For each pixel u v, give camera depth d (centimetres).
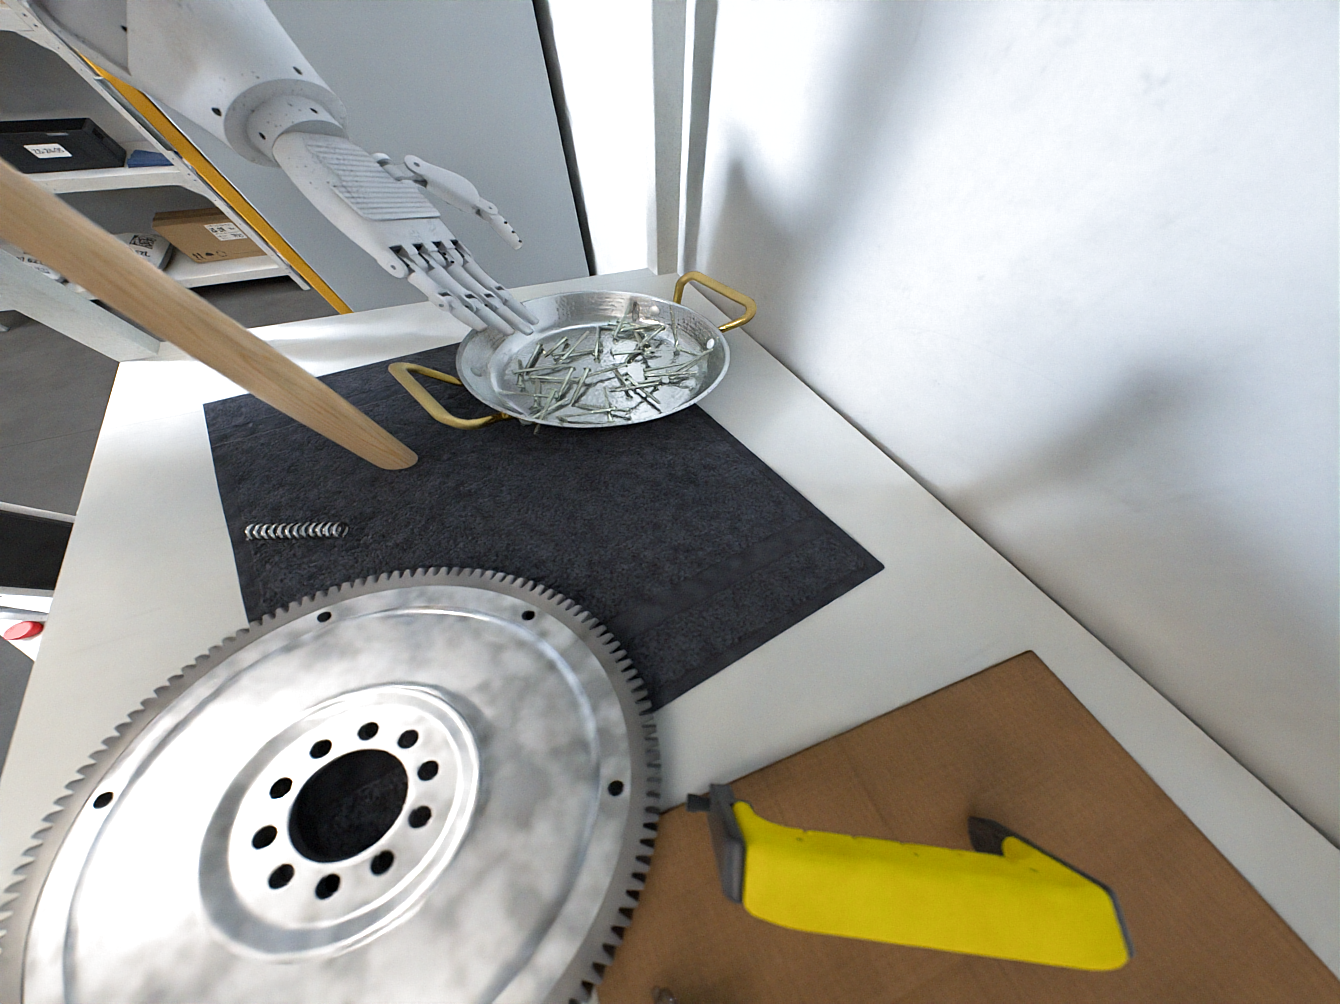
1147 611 23.4
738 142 33.0
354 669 20.2
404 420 32.2
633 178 51.3
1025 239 19.9
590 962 15.3
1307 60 12.0
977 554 28.0
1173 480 19.5
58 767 18.8
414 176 29.0
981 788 19.7
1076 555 25.4
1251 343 15.5
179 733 18.5
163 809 17.0
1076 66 15.9
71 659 21.4
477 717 19.2
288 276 200.1
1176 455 18.9
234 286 192.6
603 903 16.2
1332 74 11.8
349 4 43.2
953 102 19.7
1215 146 14.1
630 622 23.7
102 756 18.3
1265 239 14.1
